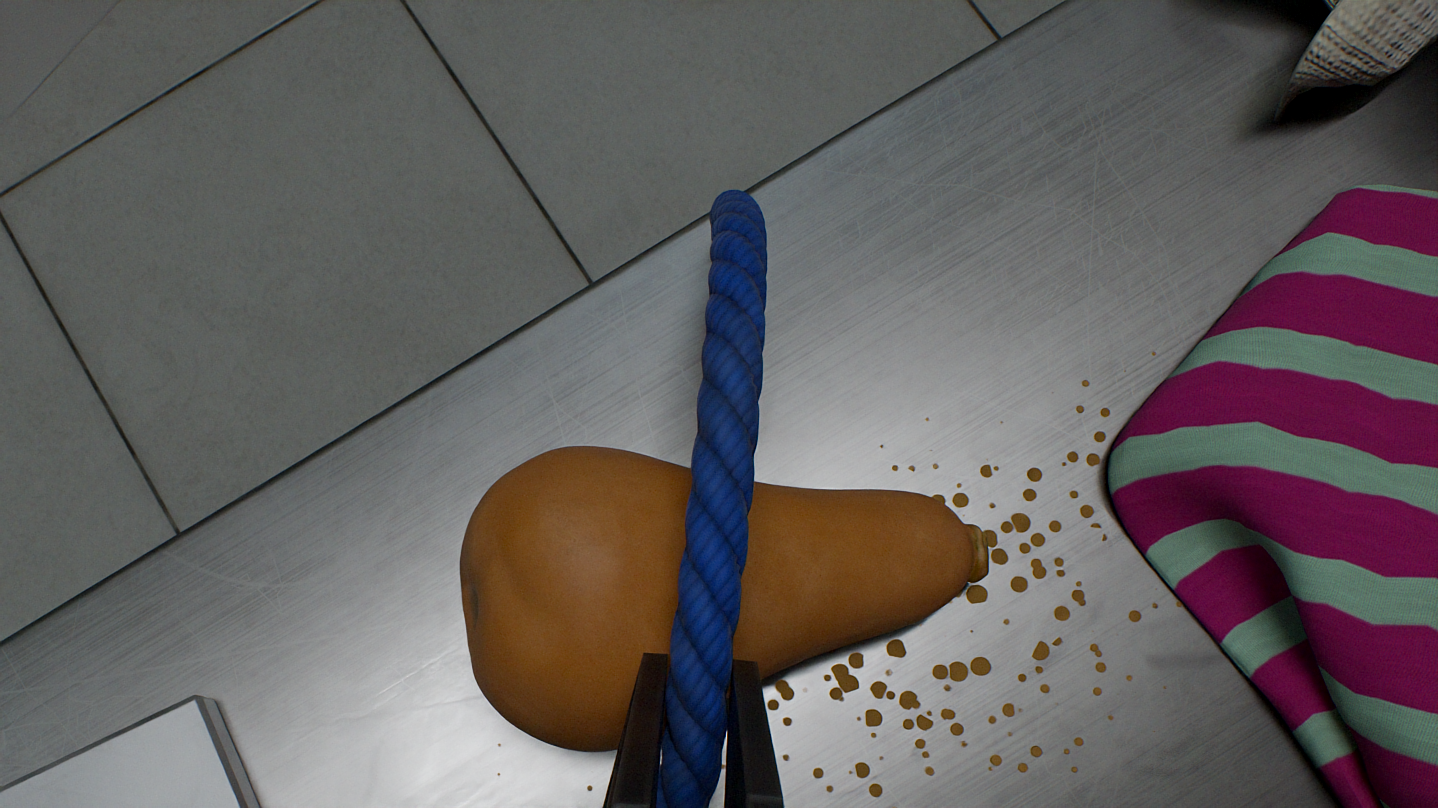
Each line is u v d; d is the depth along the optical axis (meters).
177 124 1.174
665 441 0.303
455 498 0.306
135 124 1.178
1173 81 0.306
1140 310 0.297
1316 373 0.268
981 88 0.310
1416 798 0.255
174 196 1.162
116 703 0.305
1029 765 0.284
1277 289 0.278
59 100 1.190
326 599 0.305
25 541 1.122
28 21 1.204
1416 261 0.275
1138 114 0.305
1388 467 0.260
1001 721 0.286
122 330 1.146
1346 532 0.255
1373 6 0.269
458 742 0.296
